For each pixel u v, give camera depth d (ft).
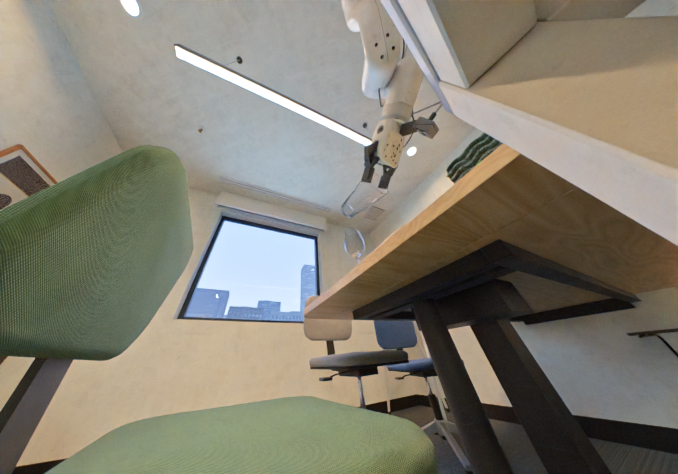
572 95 0.194
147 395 3.829
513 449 3.046
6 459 0.543
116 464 0.504
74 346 0.696
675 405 2.562
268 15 3.992
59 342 0.618
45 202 0.464
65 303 0.572
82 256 0.573
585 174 0.208
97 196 0.567
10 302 0.435
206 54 4.447
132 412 3.601
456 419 1.260
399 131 1.364
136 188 0.707
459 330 5.600
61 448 3.021
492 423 4.177
